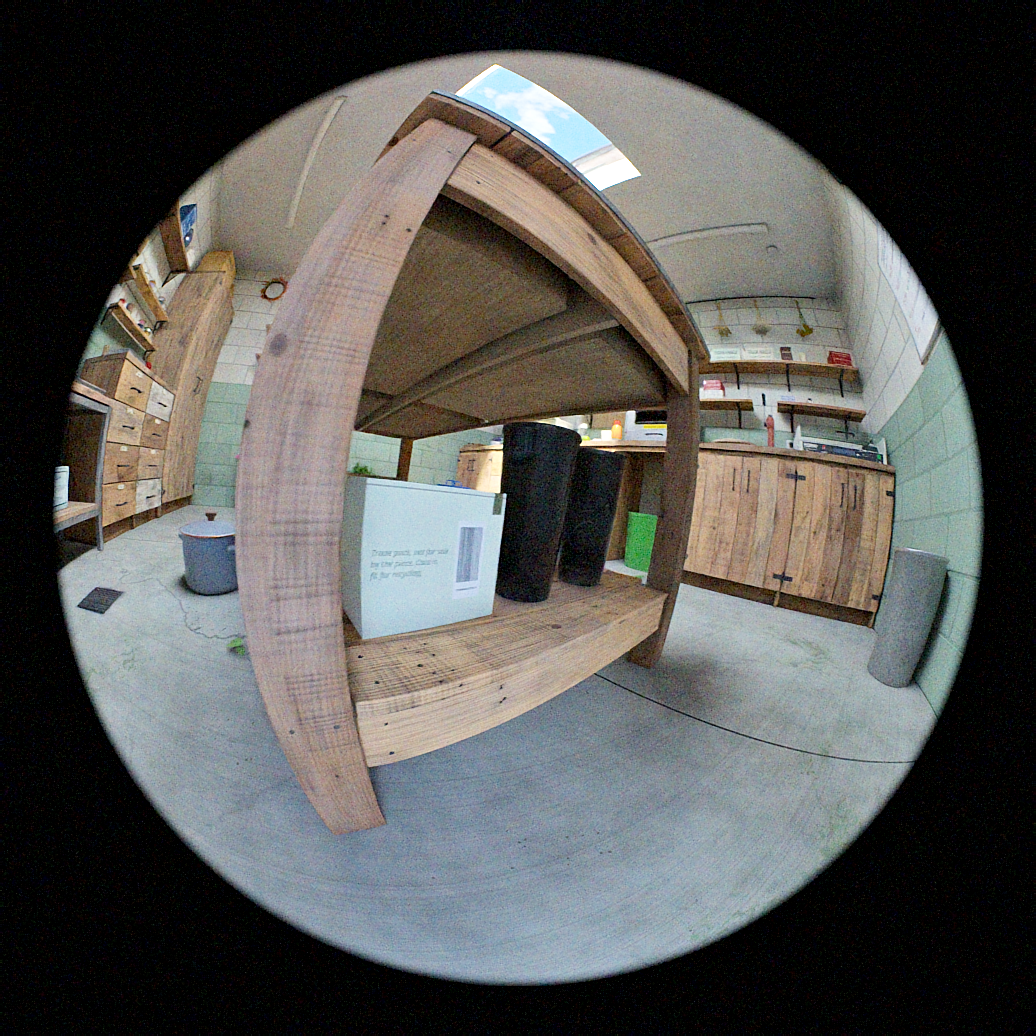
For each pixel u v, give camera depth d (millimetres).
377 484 282
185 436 1213
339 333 139
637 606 536
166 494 1000
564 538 664
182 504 1367
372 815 179
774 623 957
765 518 1264
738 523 1390
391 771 285
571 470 497
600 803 267
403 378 822
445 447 3497
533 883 136
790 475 1144
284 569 140
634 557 1995
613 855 170
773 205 493
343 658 170
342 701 169
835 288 761
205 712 198
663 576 665
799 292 1122
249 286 1422
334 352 140
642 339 435
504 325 492
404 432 1815
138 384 392
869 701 240
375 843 155
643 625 572
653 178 787
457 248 278
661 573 670
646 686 587
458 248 278
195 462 1529
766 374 1595
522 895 117
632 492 2354
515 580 496
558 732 433
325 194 843
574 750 386
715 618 1057
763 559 1260
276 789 163
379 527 290
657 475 2361
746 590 1362
